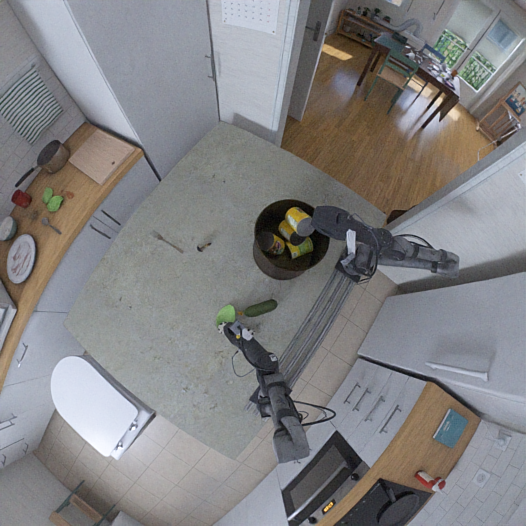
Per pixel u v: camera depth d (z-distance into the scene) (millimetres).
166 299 926
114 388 977
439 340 849
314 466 1016
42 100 614
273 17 511
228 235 983
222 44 732
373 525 562
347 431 1033
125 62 522
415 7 1410
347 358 1597
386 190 1889
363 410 1051
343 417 1163
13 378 790
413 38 1817
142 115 782
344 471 805
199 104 1027
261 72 807
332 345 1617
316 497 790
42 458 1294
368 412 1002
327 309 909
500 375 431
